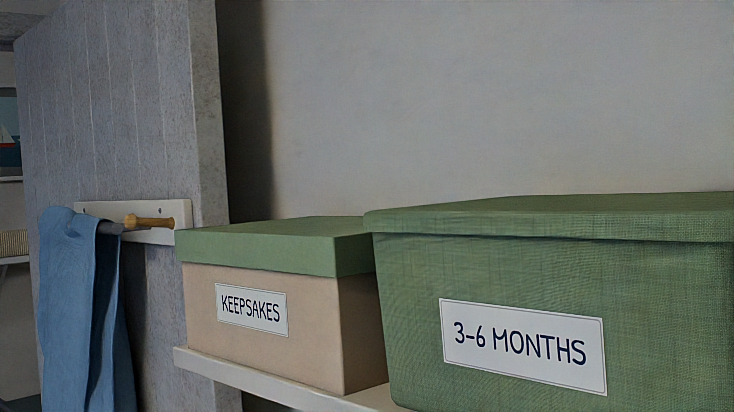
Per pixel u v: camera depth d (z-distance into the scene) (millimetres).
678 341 375
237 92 1076
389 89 828
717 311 359
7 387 3112
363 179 873
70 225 1069
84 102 1217
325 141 924
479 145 734
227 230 731
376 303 613
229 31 1081
